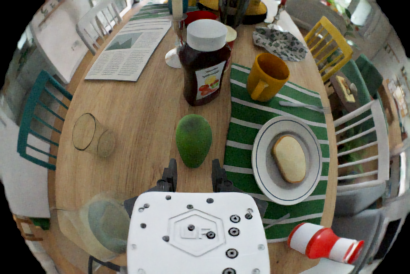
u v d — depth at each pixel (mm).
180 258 66
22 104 992
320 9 1221
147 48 385
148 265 58
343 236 440
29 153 516
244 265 63
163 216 96
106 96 336
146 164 297
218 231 88
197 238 83
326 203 291
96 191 265
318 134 345
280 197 276
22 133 166
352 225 410
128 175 287
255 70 282
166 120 328
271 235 265
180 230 88
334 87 754
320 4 1109
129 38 402
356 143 794
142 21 439
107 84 347
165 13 465
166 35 414
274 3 616
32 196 426
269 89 295
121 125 317
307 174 302
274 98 363
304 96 377
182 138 247
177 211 102
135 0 1728
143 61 368
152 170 295
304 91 381
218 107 345
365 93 730
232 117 336
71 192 250
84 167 277
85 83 346
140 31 415
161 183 151
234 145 319
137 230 82
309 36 717
